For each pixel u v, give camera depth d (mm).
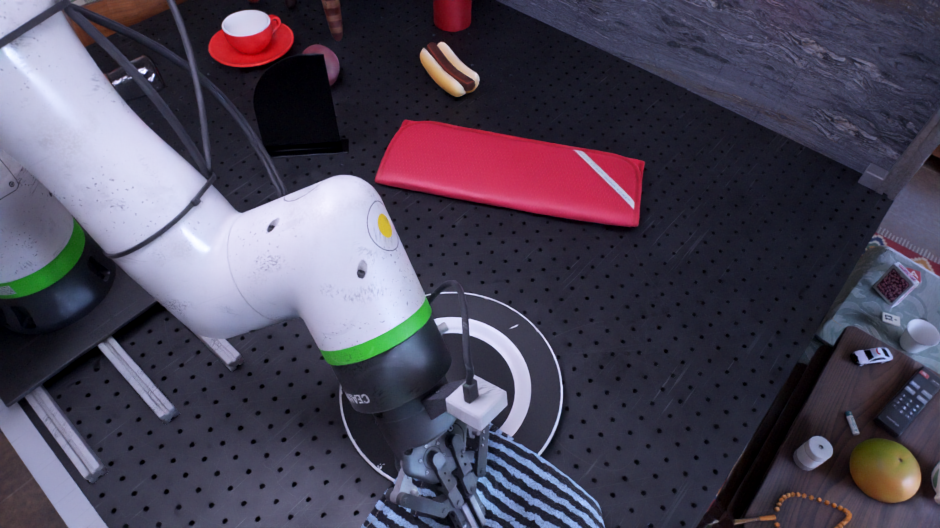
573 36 1226
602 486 680
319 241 463
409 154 962
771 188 975
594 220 896
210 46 1152
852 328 1208
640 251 888
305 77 897
